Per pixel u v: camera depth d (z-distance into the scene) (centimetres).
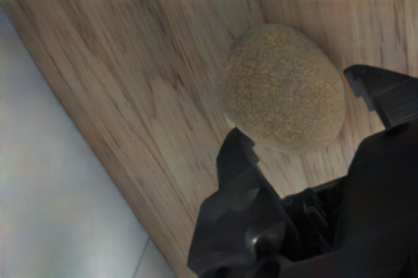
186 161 17.9
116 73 15.4
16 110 14.1
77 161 17.1
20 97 14.5
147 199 20.2
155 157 18.1
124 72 15.3
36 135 14.9
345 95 14.3
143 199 20.2
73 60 15.4
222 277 5.8
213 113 15.9
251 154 12.5
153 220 21.2
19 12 14.4
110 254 18.0
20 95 14.5
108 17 13.9
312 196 6.1
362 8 12.2
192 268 5.8
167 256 23.3
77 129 17.6
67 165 16.4
